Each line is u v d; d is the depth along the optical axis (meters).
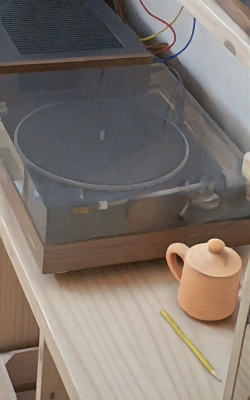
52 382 1.618
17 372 2.085
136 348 1.365
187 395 1.295
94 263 1.480
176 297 1.473
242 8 1.110
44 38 1.923
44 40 1.913
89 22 2.011
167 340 1.386
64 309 1.424
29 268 1.500
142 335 1.390
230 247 1.563
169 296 1.473
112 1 2.486
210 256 1.400
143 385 1.303
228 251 1.426
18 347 2.087
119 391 1.289
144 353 1.358
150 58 1.898
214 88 1.979
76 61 1.844
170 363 1.345
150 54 1.899
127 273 1.513
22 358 2.070
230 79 1.908
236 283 1.410
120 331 1.393
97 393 1.282
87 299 1.448
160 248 1.511
